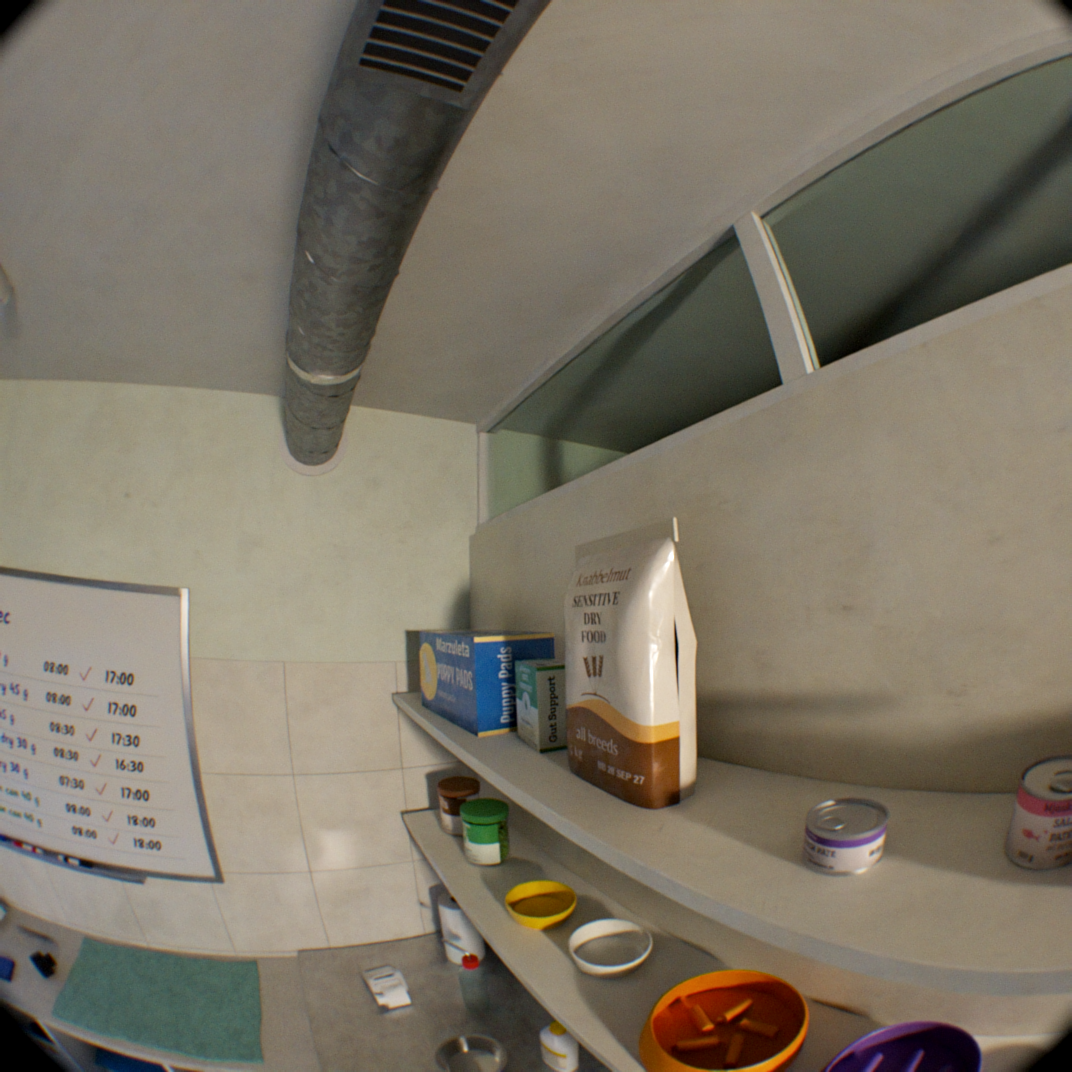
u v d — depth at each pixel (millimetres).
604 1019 319
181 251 499
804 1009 227
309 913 800
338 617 1061
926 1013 130
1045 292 191
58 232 313
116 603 739
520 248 657
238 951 639
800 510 445
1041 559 212
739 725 483
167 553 848
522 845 849
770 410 484
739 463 523
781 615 455
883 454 360
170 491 873
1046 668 193
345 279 449
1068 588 185
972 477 277
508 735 697
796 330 474
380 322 824
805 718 408
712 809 362
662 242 640
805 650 422
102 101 167
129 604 760
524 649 765
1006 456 245
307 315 513
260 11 177
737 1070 167
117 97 178
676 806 383
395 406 1210
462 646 755
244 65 241
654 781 386
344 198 334
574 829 362
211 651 868
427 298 768
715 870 254
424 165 324
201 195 409
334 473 1122
